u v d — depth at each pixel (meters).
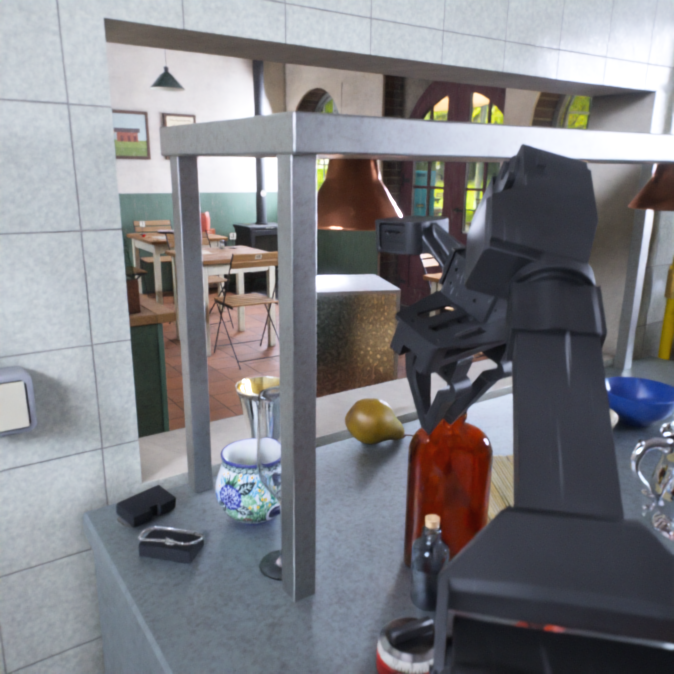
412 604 0.678
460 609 0.251
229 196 7.498
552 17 1.175
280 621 0.651
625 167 1.490
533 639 0.224
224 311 6.347
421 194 6.750
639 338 1.604
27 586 0.864
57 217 0.780
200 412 0.877
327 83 6.860
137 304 2.232
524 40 1.149
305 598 0.686
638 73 1.355
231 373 4.481
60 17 0.735
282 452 0.651
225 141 0.646
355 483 0.935
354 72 6.443
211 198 7.379
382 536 0.802
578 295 0.325
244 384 0.927
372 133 0.578
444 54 1.055
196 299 0.835
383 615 0.661
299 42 0.906
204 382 0.870
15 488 0.826
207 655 0.606
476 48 1.090
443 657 0.220
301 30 0.903
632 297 1.431
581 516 0.248
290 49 0.944
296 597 0.678
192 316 0.838
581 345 0.308
